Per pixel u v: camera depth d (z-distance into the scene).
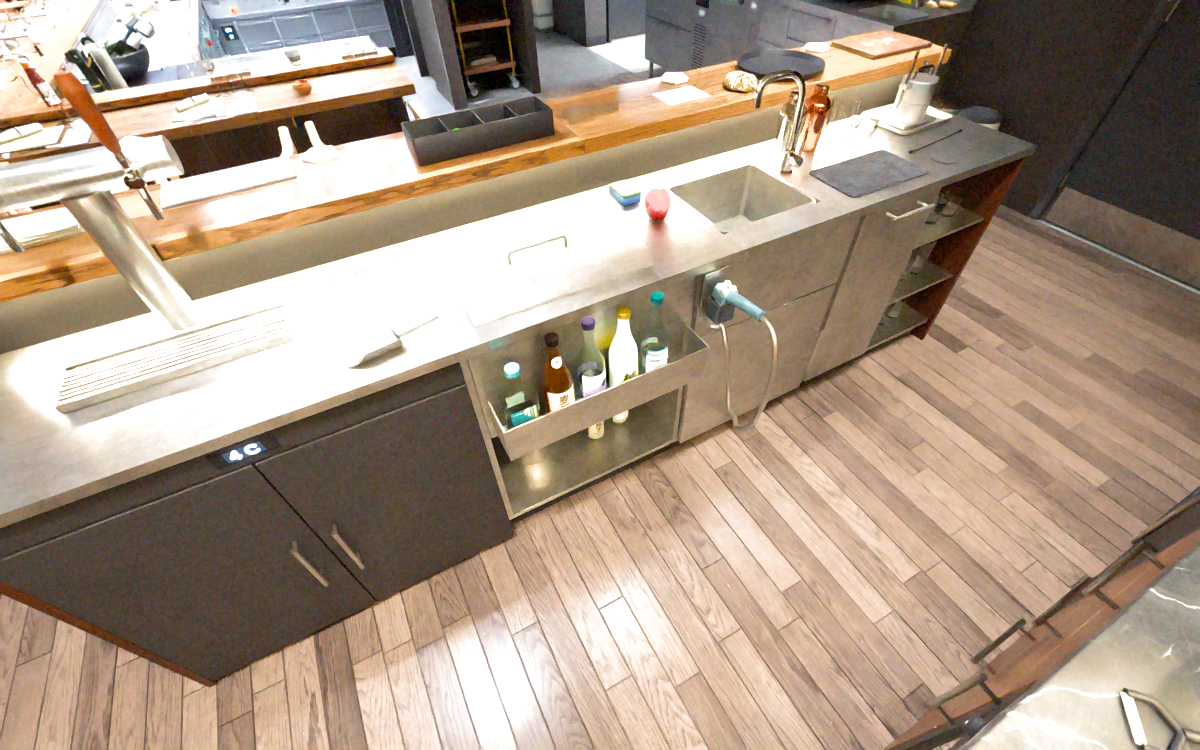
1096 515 1.821
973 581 1.675
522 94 4.810
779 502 1.883
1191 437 2.037
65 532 0.991
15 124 2.478
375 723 1.445
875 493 1.900
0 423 1.037
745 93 1.674
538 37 6.094
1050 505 1.851
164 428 1.018
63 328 1.205
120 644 1.238
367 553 1.465
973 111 3.041
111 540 1.044
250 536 1.215
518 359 1.269
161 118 2.528
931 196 1.689
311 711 1.468
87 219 0.998
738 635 1.580
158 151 0.990
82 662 1.570
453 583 1.708
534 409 1.276
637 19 5.935
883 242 1.728
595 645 1.569
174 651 1.340
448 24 4.153
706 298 1.442
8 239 0.917
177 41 3.684
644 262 1.346
